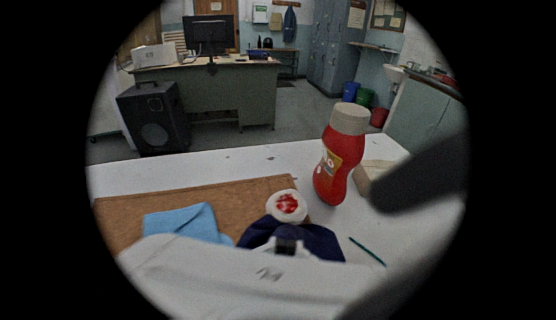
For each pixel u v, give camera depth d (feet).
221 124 6.988
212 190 1.091
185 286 0.239
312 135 6.674
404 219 0.985
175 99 4.556
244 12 10.398
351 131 0.748
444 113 4.074
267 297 0.249
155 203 0.974
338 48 8.679
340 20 8.042
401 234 0.904
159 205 0.966
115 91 4.049
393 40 6.871
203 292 0.236
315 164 1.367
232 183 1.149
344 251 0.830
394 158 1.495
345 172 0.865
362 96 8.240
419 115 4.862
